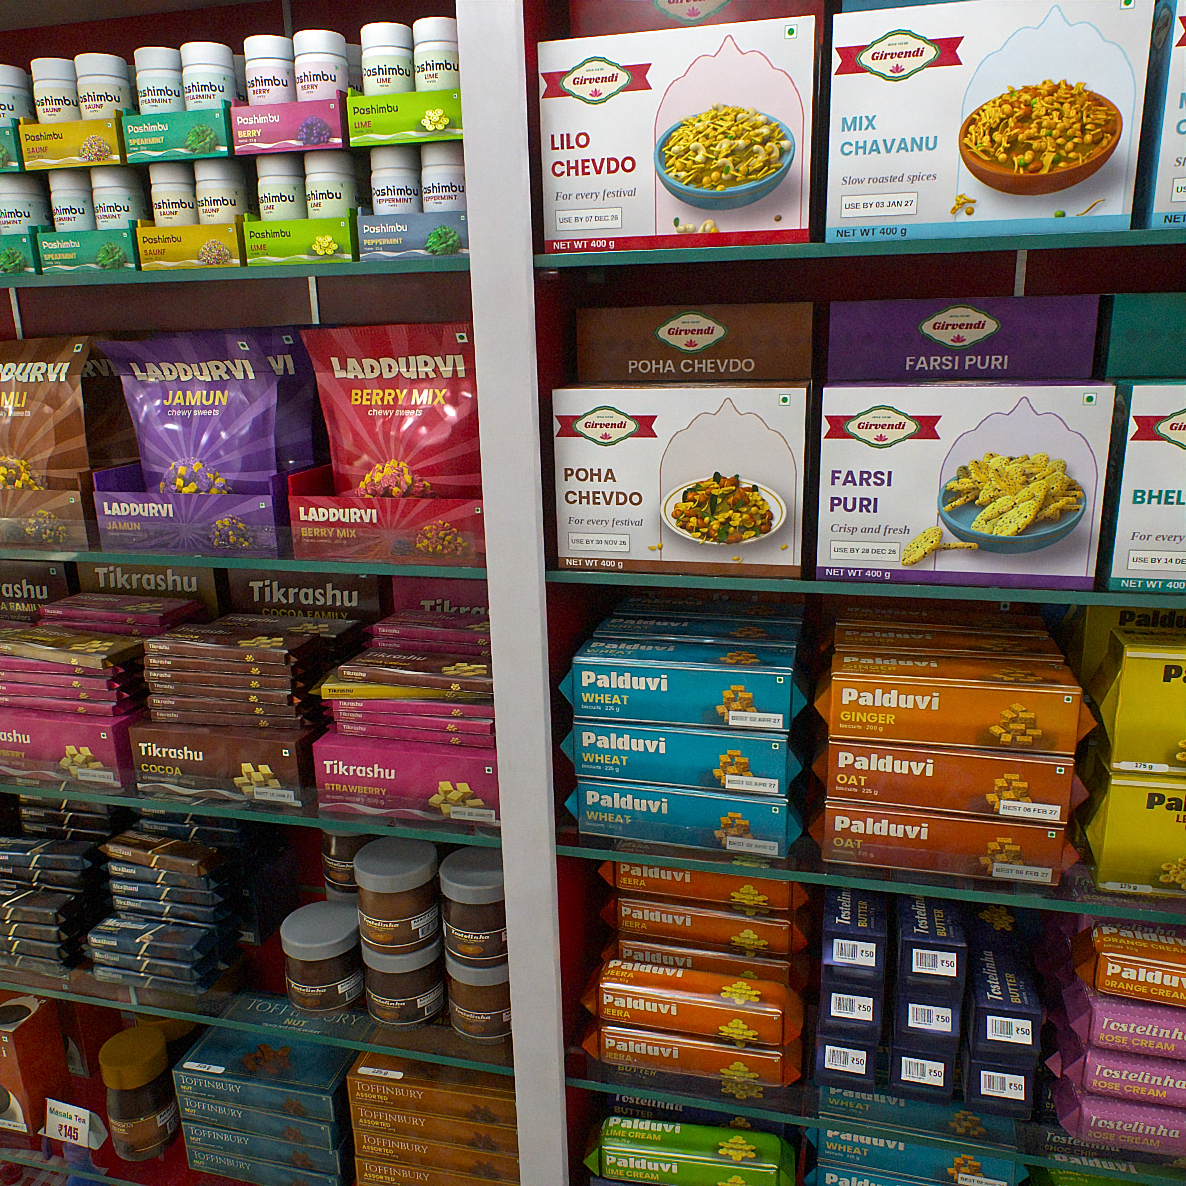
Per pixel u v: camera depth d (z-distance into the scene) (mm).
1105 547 762
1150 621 895
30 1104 1246
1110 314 781
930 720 816
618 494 822
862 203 720
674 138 739
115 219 885
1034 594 755
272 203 844
